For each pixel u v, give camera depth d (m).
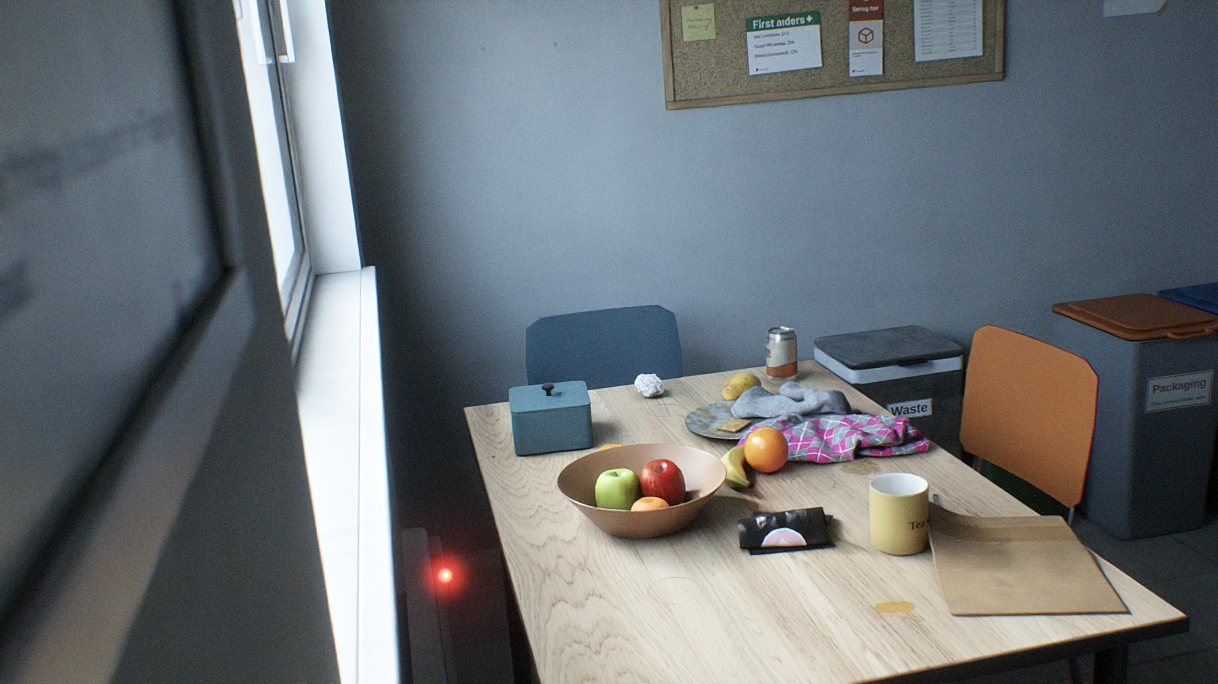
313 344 1.835
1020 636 1.339
